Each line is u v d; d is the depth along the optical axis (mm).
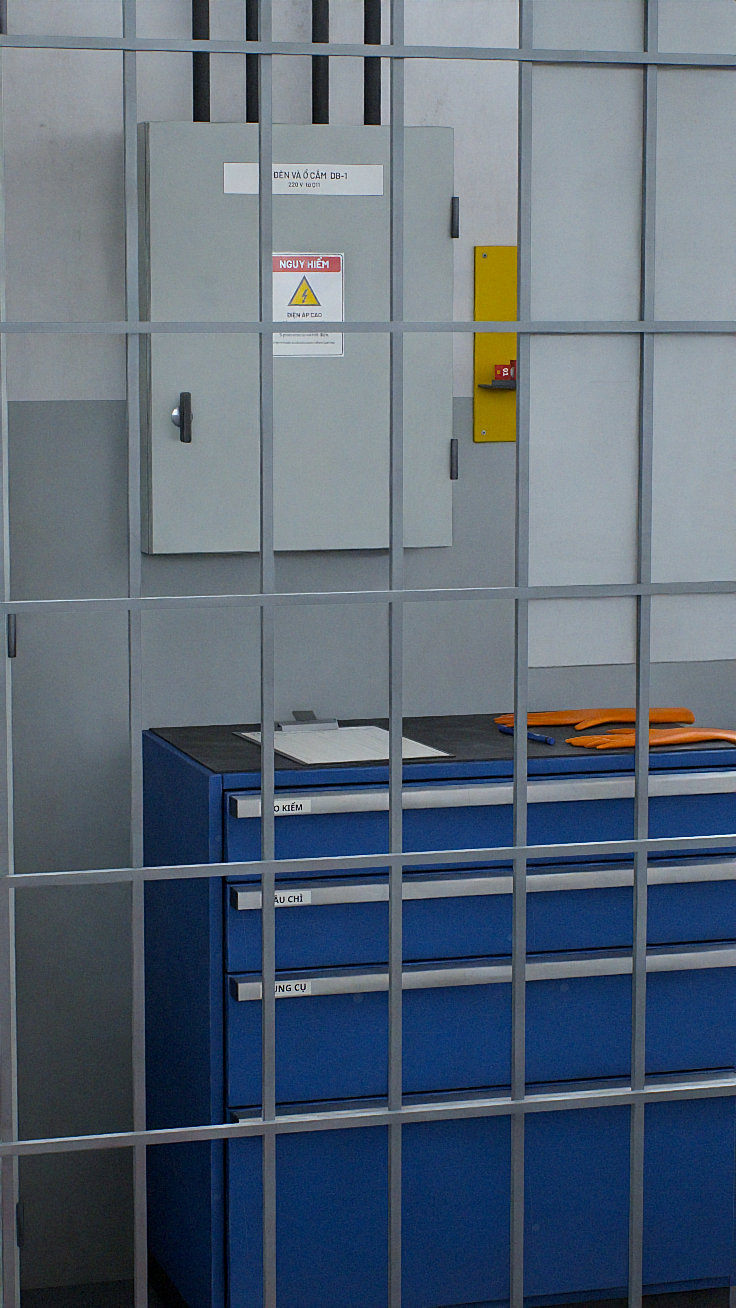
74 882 1046
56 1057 4338
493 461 4426
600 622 1102
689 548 1109
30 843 4288
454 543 4423
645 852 1114
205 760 3988
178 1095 4130
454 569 4428
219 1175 3956
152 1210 4331
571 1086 4062
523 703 1092
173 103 4219
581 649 1101
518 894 1101
